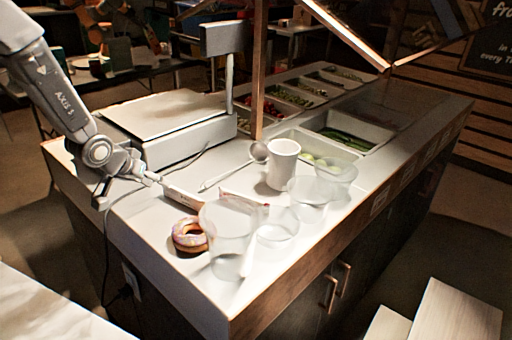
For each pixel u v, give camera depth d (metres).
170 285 0.764
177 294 0.755
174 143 0.983
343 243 0.943
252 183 0.970
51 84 0.454
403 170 1.122
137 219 0.820
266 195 0.925
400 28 1.716
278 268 0.714
